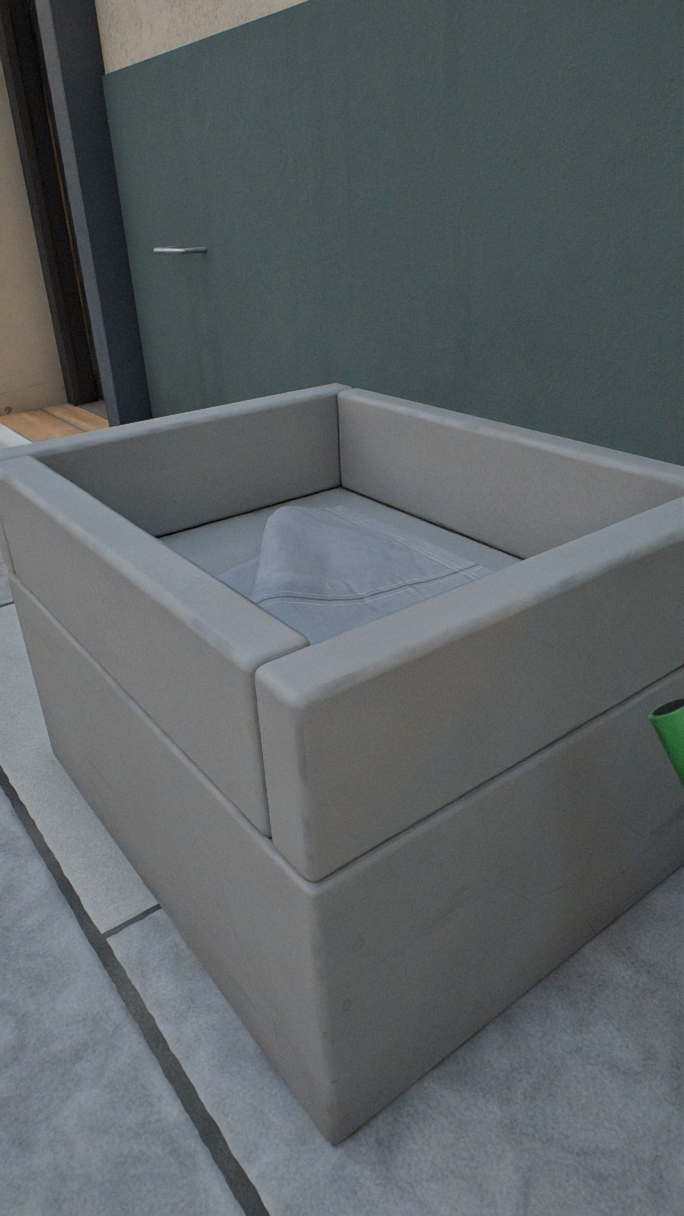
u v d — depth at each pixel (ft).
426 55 1.960
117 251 3.618
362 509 2.520
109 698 1.724
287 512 2.223
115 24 3.153
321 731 1.038
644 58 1.544
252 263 2.855
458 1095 1.525
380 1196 1.375
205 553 2.256
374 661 1.071
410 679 1.110
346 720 1.059
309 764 1.048
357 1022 1.335
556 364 1.931
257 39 2.455
